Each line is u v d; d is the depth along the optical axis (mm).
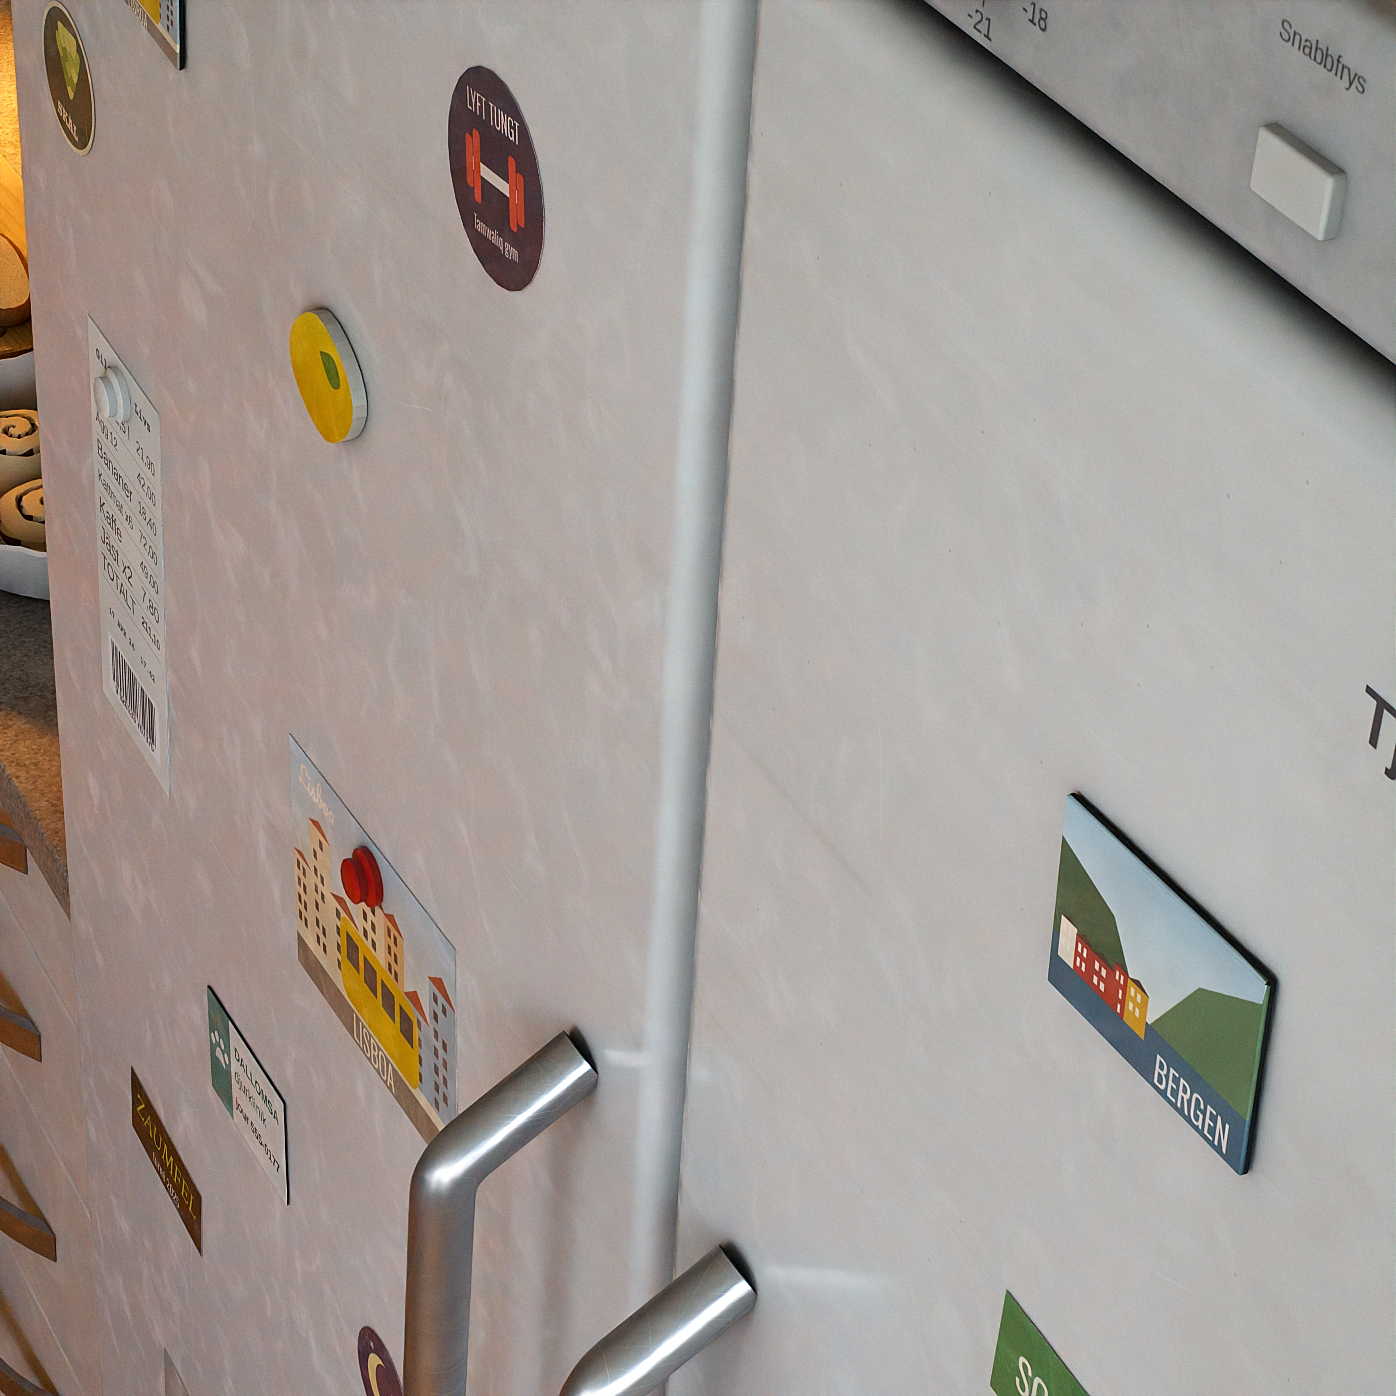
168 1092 1591
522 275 1005
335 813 1276
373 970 1279
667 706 988
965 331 788
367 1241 1367
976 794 834
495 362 1040
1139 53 711
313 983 1351
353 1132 1350
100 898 1620
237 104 1192
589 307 970
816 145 830
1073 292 743
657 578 971
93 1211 1785
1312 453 679
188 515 1355
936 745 847
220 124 1213
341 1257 1405
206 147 1232
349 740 1244
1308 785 707
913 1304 933
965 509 807
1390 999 699
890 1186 928
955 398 799
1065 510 767
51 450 1513
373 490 1161
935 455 814
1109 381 739
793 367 868
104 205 1358
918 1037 893
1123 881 775
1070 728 787
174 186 1275
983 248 772
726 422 929
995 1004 851
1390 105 642
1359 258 661
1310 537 686
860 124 809
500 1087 1103
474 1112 1101
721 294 907
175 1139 1600
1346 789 696
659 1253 1105
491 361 1043
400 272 1092
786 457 883
